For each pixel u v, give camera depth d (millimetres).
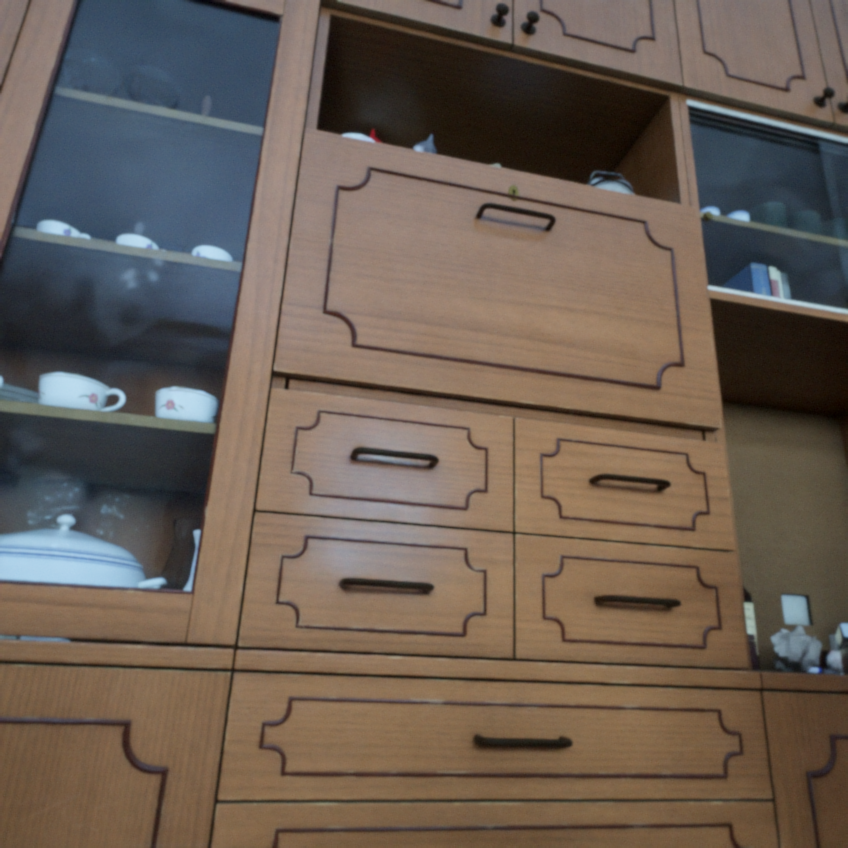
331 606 827
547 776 802
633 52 1279
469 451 936
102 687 726
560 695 840
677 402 1046
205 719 740
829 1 1487
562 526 933
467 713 807
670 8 1350
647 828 813
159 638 771
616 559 934
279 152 1021
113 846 684
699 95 1306
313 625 815
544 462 958
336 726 768
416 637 839
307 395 907
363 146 1061
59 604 758
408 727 786
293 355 921
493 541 903
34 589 757
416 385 950
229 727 743
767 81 1348
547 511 935
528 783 797
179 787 714
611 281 1091
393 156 1069
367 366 941
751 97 1321
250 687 760
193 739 731
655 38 1306
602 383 1024
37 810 679
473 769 788
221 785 723
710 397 1064
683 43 1325
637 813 816
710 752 861
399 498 891
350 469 888
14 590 752
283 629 805
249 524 835
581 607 902
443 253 1032
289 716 760
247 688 759
